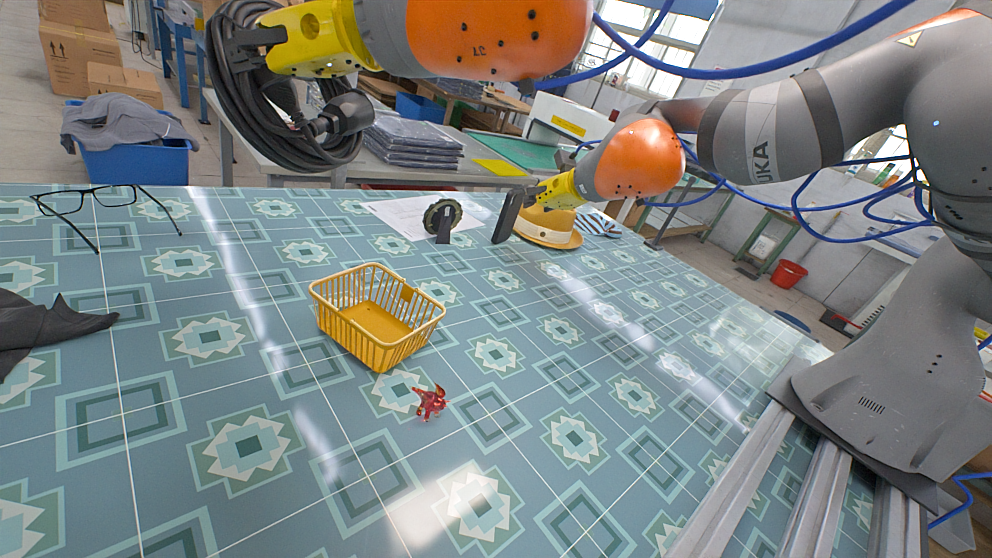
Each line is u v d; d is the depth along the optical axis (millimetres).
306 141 528
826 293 4350
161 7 3279
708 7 4789
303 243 796
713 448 670
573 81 346
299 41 367
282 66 387
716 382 846
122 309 533
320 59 377
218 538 361
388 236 930
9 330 431
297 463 437
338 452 462
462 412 567
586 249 1263
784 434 697
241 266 680
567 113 2546
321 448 460
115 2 5911
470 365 653
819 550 511
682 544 457
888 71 452
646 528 505
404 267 839
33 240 584
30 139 2225
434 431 526
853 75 466
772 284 4409
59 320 478
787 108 491
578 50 323
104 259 596
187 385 472
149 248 646
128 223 681
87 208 680
